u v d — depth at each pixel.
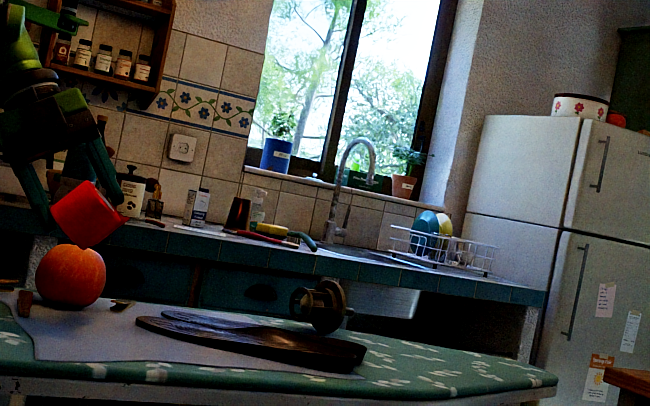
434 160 3.671
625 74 3.901
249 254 2.456
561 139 3.181
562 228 3.128
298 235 2.766
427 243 3.178
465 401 1.058
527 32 3.698
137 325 1.032
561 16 3.783
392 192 3.542
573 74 3.849
